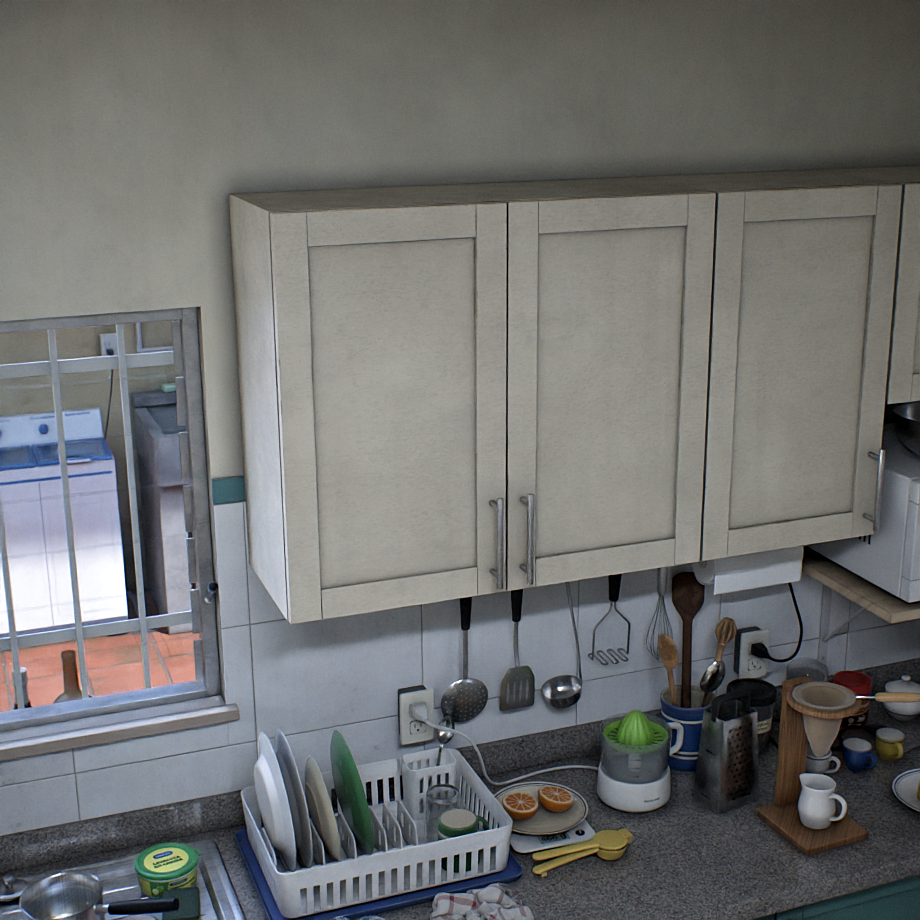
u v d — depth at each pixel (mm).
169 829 2716
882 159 2940
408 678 2847
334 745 2588
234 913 2484
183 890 2506
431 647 2847
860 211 2563
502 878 2586
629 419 2509
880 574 2865
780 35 2772
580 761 3014
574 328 2419
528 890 2554
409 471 2377
